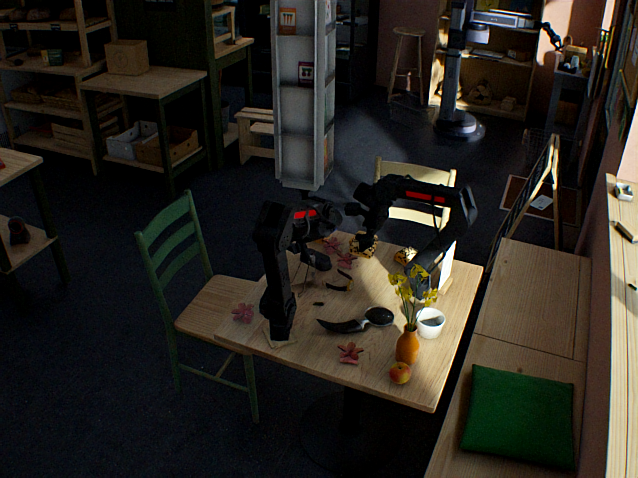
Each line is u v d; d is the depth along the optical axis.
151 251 3.259
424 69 5.640
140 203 3.745
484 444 1.563
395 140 4.681
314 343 1.607
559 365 1.898
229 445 2.123
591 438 1.485
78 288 2.944
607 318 1.770
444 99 4.604
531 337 2.027
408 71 5.727
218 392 2.358
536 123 5.137
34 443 2.063
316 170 2.682
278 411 2.277
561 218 2.993
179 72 3.721
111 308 2.811
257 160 4.320
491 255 3.034
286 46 2.375
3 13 4.115
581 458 1.525
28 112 4.522
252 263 3.170
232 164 4.259
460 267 1.928
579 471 1.492
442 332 1.647
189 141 3.916
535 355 1.945
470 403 1.712
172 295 2.915
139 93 3.378
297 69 2.422
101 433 2.137
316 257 1.912
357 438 2.138
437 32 5.052
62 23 3.712
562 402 1.662
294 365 1.546
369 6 5.283
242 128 4.114
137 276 3.049
